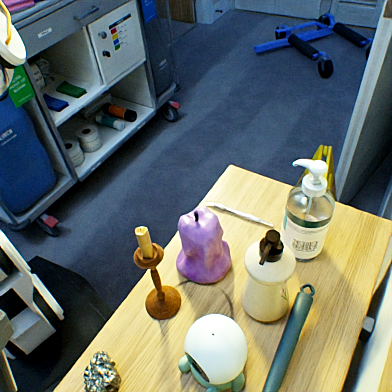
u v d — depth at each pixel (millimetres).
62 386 507
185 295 585
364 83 1127
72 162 1713
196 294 585
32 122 1437
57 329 1138
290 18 3181
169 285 600
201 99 2426
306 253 585
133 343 539
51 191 1646
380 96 1218
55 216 1817
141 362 520
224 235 660
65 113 1509
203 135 2158
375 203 1693
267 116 2231
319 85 2415
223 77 2596
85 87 1642
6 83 469
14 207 1489
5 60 444
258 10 3303
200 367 439
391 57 1099
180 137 2165
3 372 353
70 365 1144
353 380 541
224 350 434
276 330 534
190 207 1778
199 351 439
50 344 1196
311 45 2807
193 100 2426
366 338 560
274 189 726
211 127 2205
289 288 577
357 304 550
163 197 1840
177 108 2145
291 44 2700
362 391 441
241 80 2546
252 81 2524
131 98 2087
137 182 1932
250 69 2639
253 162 1959
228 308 564
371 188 1758
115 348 537
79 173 1712
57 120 1479
